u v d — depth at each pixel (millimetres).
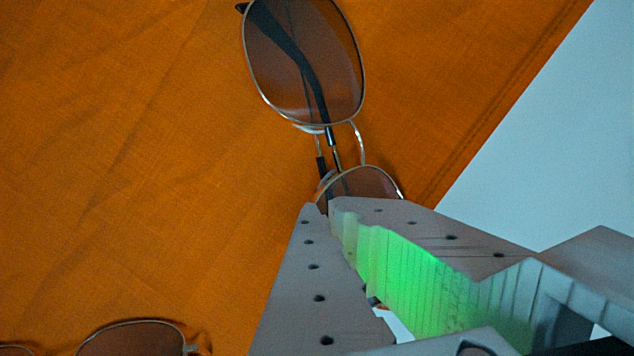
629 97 168
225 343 201
